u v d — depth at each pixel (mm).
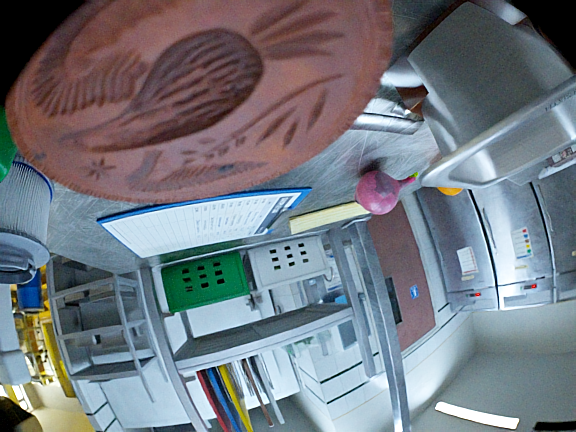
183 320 890
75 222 155
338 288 1760
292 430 2323
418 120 153
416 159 290
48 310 1886
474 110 65
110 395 1332
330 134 67
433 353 2060
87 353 1295
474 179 136
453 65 60
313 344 1603
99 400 1154
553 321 1121
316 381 1593
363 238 650
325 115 55
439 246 2202
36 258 74
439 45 59
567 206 616
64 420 1302
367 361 704
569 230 638
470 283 1856
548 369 891
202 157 59
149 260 424
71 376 839
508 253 1362
